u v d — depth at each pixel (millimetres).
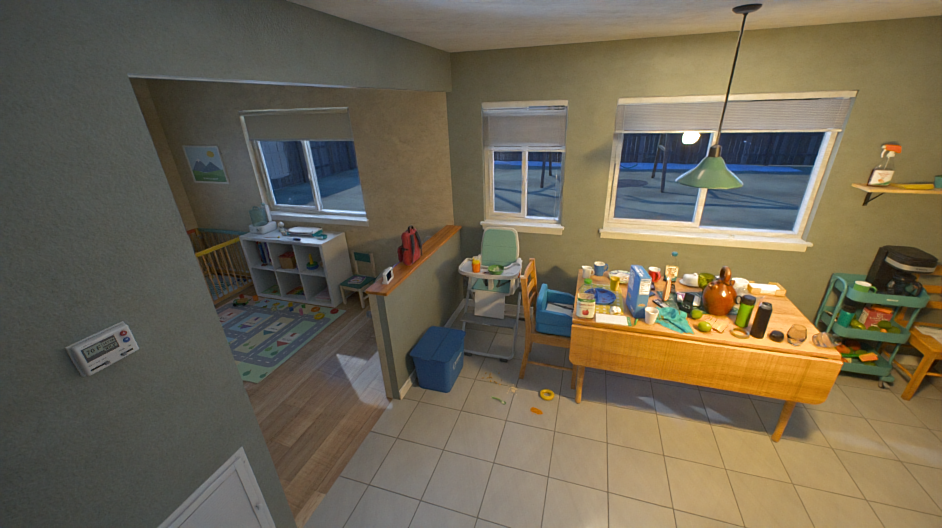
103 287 977
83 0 889
